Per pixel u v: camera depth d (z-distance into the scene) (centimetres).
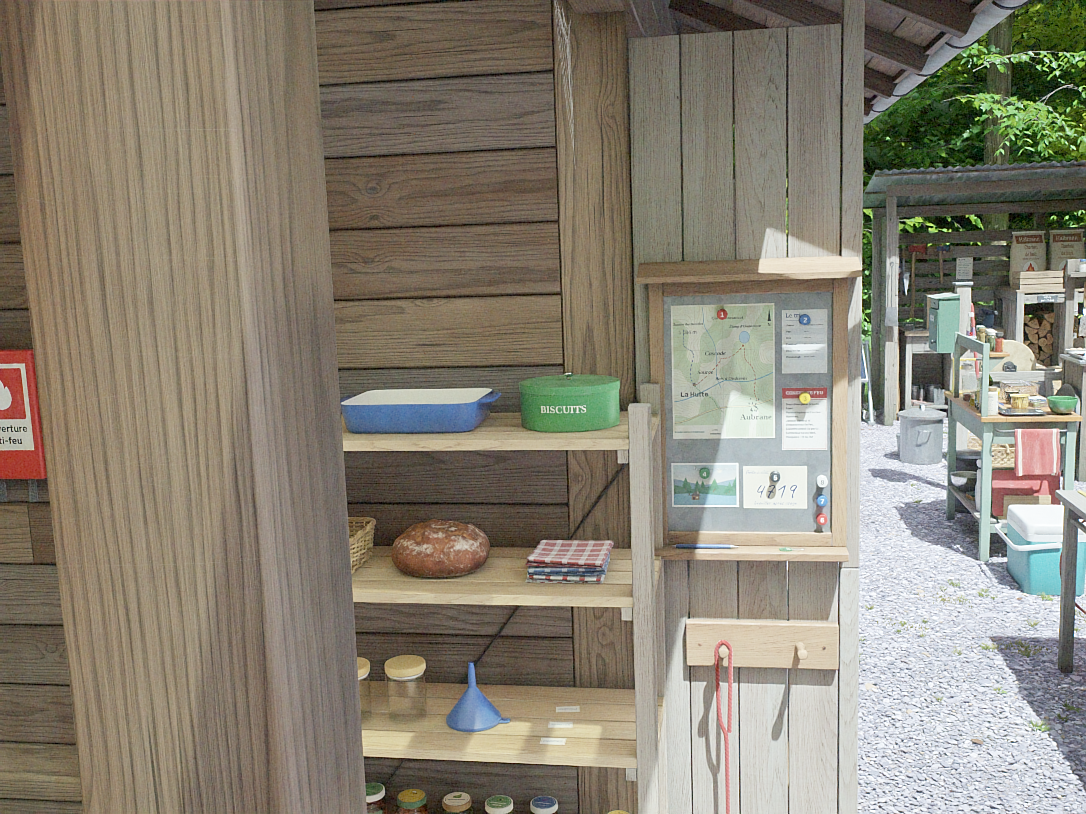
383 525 242.7
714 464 227.8
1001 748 378.5
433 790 251.0
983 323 1027.5
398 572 222.3
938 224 2192.0
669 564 234.1
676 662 237.3
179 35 42.5
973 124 1931.0
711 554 225.1
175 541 46.1
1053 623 494.3
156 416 45.3
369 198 231.4
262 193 45.2
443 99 225.5
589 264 225.9
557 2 200.6
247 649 46.3
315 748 50.4
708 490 228.8
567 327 228.7
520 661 242.5
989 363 570.2
